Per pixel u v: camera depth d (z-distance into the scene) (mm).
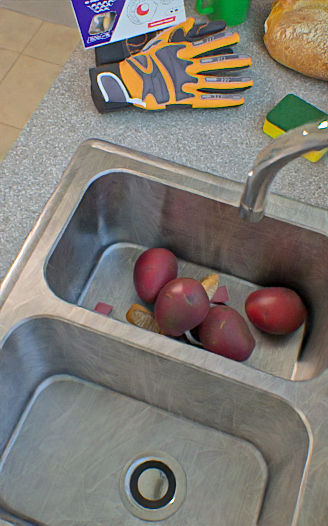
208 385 732
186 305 831
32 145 866
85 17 863
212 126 895
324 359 749
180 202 860
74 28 2325
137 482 801
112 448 823
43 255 773
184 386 760
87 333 736
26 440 825
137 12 876
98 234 932
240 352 845
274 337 912
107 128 886
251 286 954
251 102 921
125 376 804
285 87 940
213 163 860
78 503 787
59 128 883
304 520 625
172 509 785
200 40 918
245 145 878
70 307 738
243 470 814
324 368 723
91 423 839
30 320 734
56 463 811
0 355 716
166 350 714
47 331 764
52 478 801
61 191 822
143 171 846
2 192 823
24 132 877
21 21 2337
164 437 833
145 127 890
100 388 863
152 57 895
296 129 464
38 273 760
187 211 871
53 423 837
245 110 913
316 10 895
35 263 767
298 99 884
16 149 861
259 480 808
